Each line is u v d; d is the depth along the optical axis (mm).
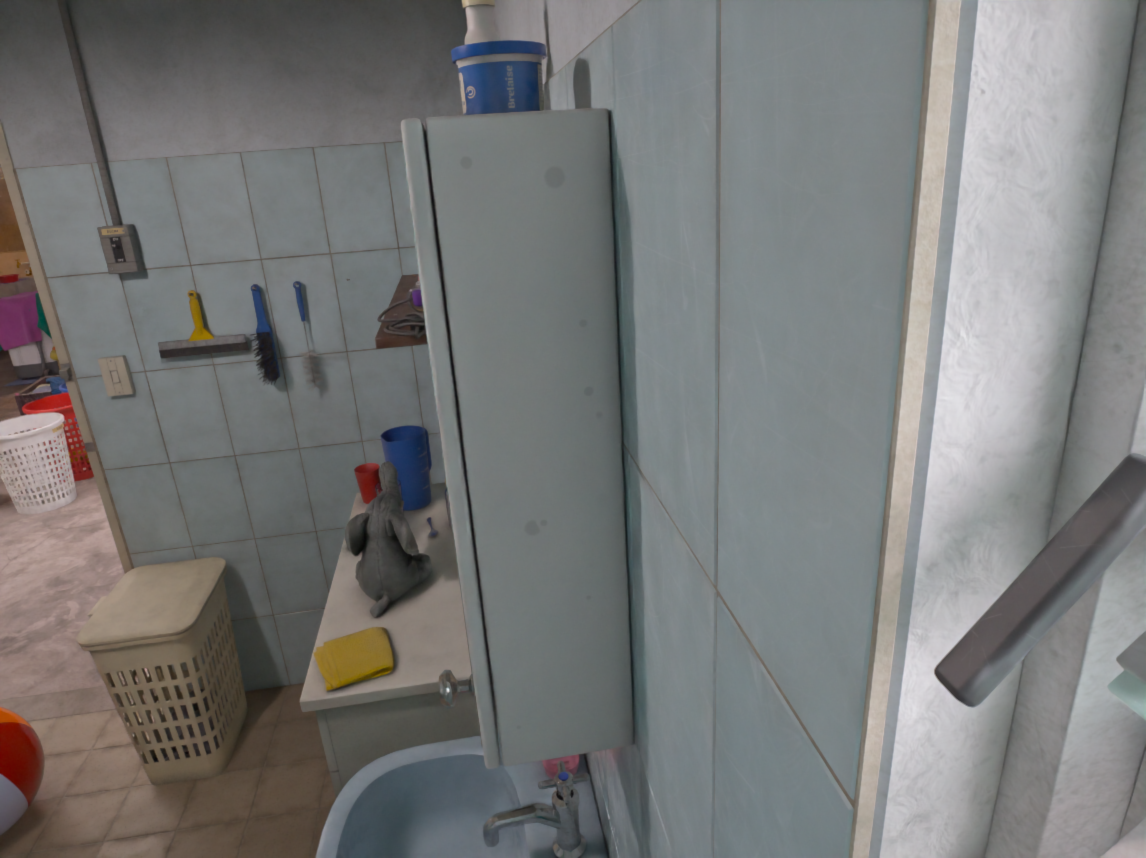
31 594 3347
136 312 2143
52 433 4157
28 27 1873
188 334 2188
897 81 183
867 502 222
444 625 1573
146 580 2264
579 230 520
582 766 1157
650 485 514
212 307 2174
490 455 566
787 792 313
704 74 316
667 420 444
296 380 2286
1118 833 248
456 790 1212
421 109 2095
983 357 201
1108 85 181
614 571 619
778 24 243
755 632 332
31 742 2074
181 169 2038
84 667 2808
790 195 249
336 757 1434
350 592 1719
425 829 1199
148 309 2146
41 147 1969
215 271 2142
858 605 234
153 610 2100
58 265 2067
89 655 2880
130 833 2064
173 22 1924
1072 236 193
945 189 186
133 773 2281
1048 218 190
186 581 2245
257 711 2525
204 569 2313
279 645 2584
